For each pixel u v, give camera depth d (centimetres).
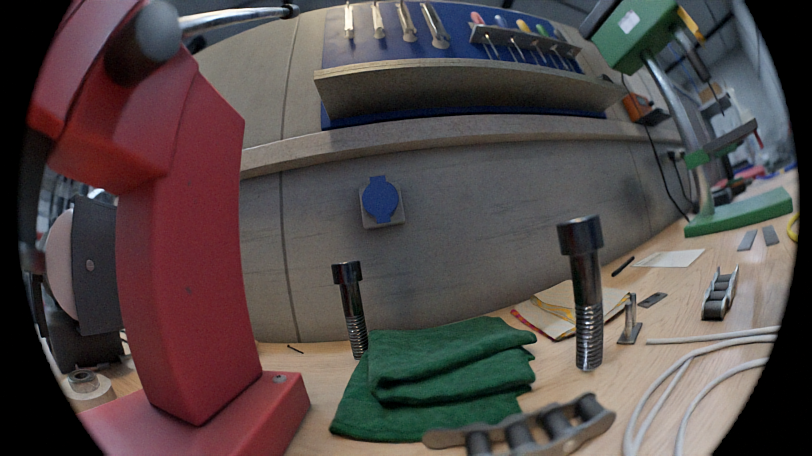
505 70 33.1
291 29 47.8
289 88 43.2
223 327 11.8
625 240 42.0
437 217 39.5
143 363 5.3
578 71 51.5
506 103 43.7
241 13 11.5
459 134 38.9
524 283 38.1
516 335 19.0
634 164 47.7
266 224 36.9
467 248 38.8
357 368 20.3
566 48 48.4
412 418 12.4
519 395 12.9
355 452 9.4
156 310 6.6
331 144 36.7
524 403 11.8
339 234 37.7
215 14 8.5
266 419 8.7
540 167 43.5
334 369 23.0
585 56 56.3
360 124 41.9
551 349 18.2
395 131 38.1
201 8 216.3
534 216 41.0
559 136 43.6
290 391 12.9
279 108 42.0
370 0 352.5
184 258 9.8
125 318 5.8
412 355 19.3
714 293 6.8
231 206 16.3
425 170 41.2
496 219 40.3
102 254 10.1
